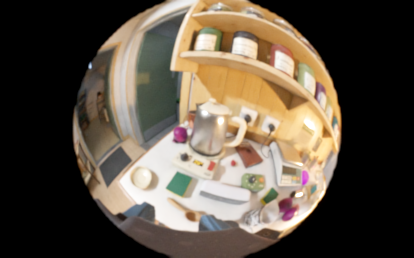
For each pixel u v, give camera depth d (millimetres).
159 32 624
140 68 788
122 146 1172
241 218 148
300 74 149
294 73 222
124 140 1300
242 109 421
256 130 480
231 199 175
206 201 207
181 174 257
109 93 730
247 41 173
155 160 300
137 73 789
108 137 1154
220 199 194
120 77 749
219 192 185
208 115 271
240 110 464
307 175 190
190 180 245
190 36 224
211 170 258
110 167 681
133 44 393
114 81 676
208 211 177
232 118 299
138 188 177
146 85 1059
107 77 547
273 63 194
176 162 283
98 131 1077
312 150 308
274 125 368
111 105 846
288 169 255
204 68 417
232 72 381
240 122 292
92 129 933
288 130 388
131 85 820
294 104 280
